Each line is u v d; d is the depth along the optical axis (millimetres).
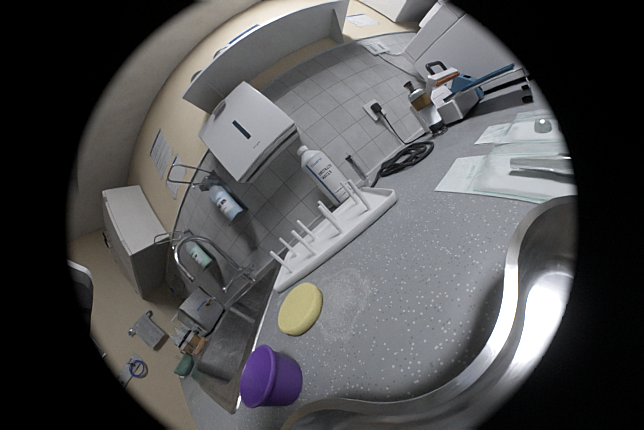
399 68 272
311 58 267
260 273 513
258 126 287
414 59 190
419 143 255
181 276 583
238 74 223
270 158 388
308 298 130
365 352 58
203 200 441
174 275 580
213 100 251
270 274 432
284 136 326
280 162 427
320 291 143
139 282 274
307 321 106
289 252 365
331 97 349
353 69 295
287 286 214
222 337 323
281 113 280
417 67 218
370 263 127
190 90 144
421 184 152
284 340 112
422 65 192
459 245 62
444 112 171
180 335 306
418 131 394
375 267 118
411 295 69
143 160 291
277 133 301
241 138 293
